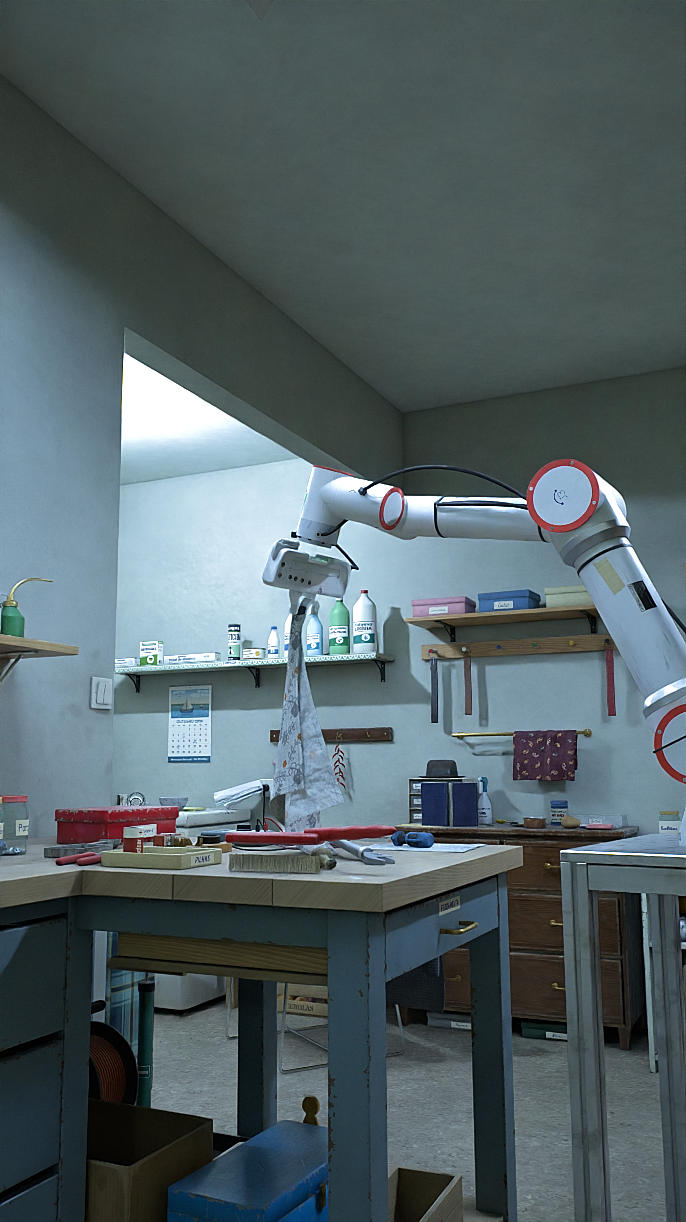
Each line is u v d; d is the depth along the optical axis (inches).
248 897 59.43
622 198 121.19
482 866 72.38
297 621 75.49
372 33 93.76
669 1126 68.28
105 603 107.69
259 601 201.66
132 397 168.79
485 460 185.24
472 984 79.18
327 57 96.89
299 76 99.52
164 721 207.37
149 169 114.79
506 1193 75.91
